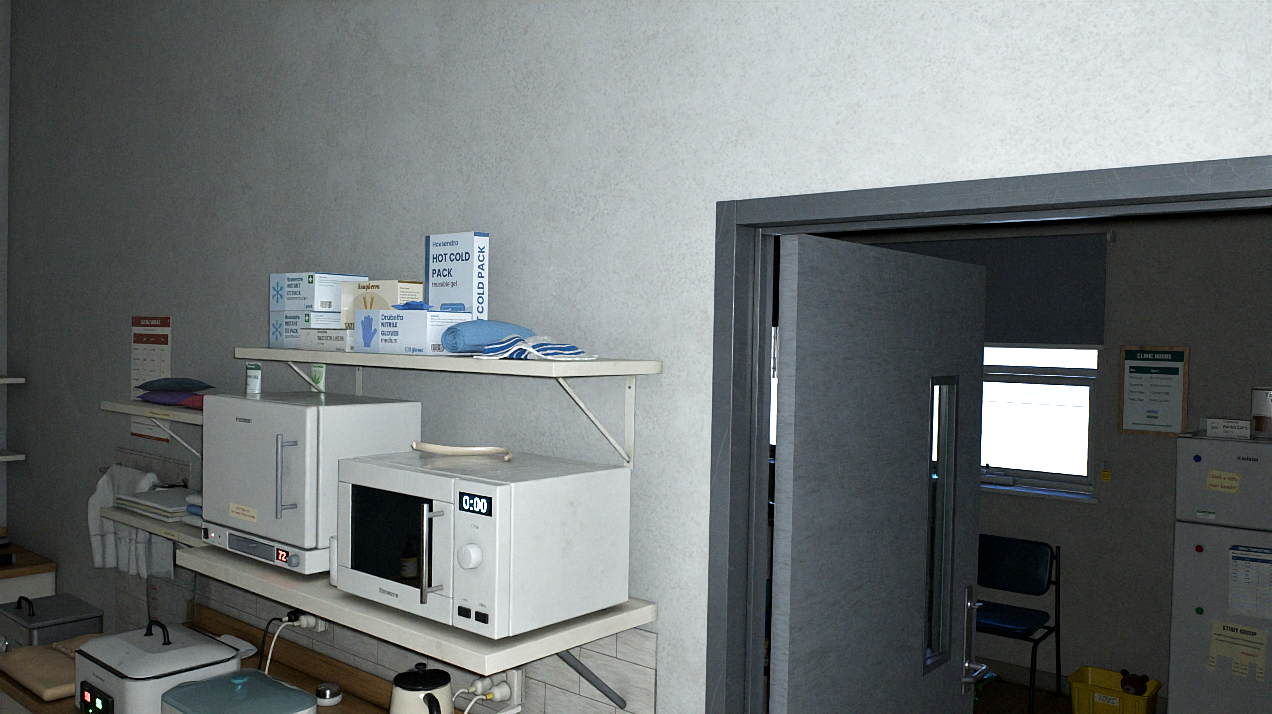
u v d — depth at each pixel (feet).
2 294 13.900
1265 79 4.138
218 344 9.947
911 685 7.633
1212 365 15.450
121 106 11.438
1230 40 4.221
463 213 7.489
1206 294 15.500
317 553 6.654
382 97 8.148
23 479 13.555
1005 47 4.849
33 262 13.271
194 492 9.818
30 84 13.347
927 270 7.626
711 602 5.990
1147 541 16.066
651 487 6.315
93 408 11.979
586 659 6.660
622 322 6.467
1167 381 15.850
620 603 6.077
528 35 7.027
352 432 6.839
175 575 10.548
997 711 16.096
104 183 11.750
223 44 9.872
